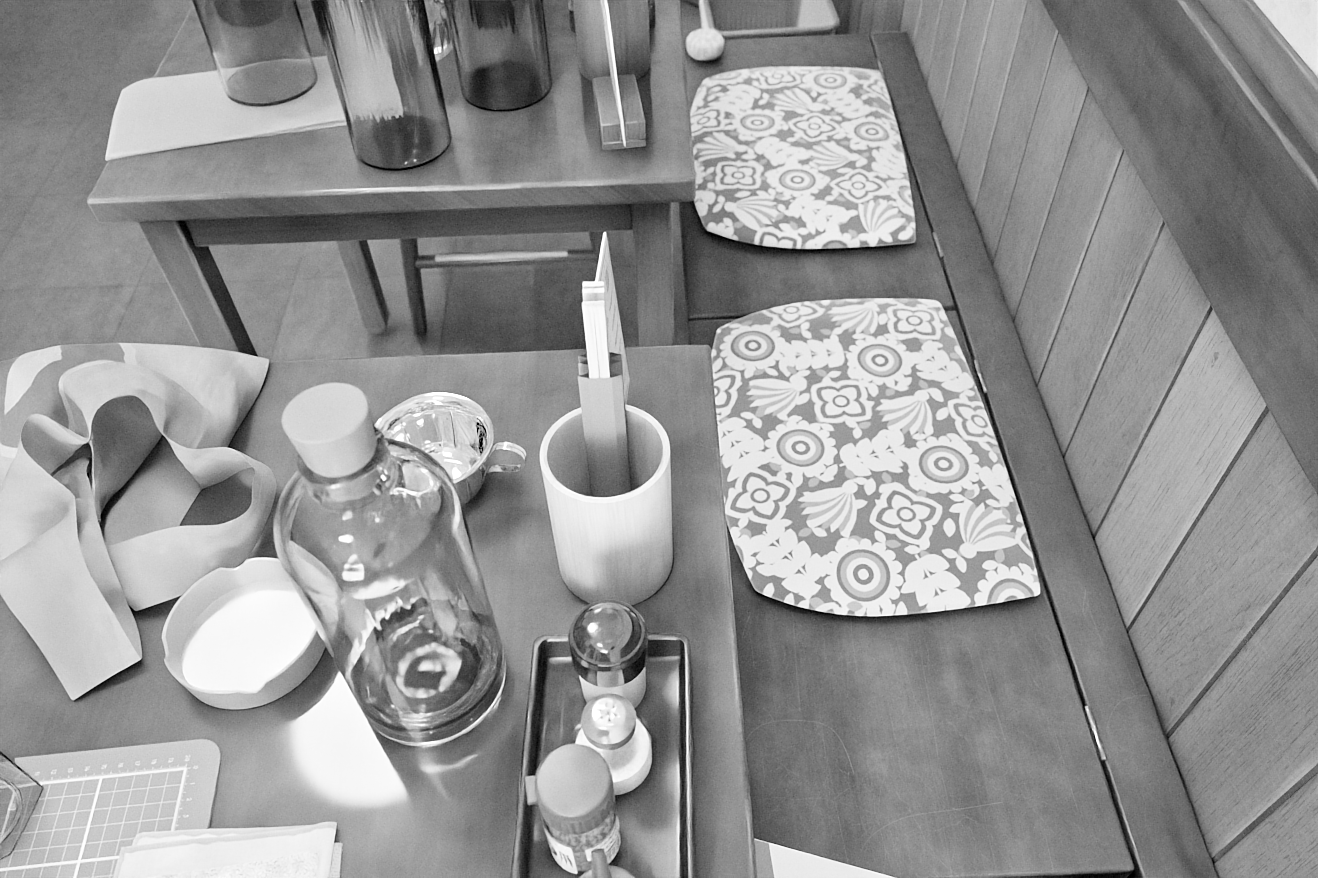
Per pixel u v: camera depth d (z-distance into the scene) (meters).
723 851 0.594
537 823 0.600
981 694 0.946
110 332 1.908
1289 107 0.697
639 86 1.128
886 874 0.844
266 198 1.016
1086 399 1.067
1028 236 1.209
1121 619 0.994
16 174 2.240
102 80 2.486
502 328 1.897
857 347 1.192
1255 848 0.786
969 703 0.940
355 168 1.038
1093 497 1.056
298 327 1.909
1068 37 1.021
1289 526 0.727
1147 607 0.947
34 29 2.654
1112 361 1.000
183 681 0.639
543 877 0.581
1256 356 0.723
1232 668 0.808
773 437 1.106
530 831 0.595
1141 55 0.873
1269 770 0.763
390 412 0.750
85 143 2.313
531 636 0.687
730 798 0.614
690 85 1.629
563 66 1.158
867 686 0.953
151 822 0.608
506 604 0.704
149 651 0.685
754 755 0.911
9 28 2.660
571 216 1.090
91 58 2.554
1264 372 0.714
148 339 1.894
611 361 0.622
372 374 0.849
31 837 0.603
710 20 2.212
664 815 0.602
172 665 0.653
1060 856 0.851
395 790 0.621
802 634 0.989
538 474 0.777
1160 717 0.930
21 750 0.641
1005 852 0.853
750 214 1.361
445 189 1.016
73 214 2.143
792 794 0.888
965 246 1.360
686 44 1.664
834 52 1.686
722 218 1.364
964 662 0.967
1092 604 1.005
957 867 0.846
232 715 0.654
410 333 1.893
